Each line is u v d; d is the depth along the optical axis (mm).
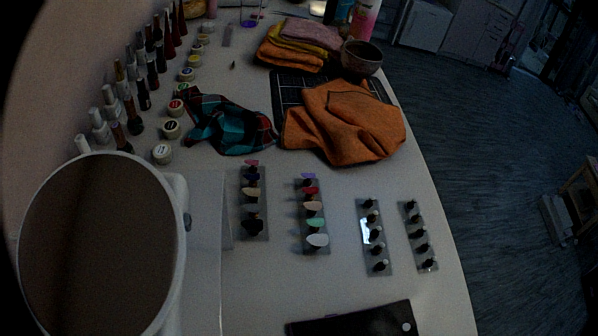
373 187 430
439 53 2647
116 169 156
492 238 1345
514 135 2053
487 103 2260
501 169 1721
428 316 317
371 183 434
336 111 488
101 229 130
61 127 298
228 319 280
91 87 381
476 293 1130
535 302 1112
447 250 383
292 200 392
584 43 2602
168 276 126
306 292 318
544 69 3308
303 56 549
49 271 102
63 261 110
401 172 460
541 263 1283
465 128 1909
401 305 312
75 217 129
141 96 420
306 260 343
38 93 224
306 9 822
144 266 126
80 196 138
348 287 330
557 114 2795
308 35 561
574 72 3198
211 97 461
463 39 2437
